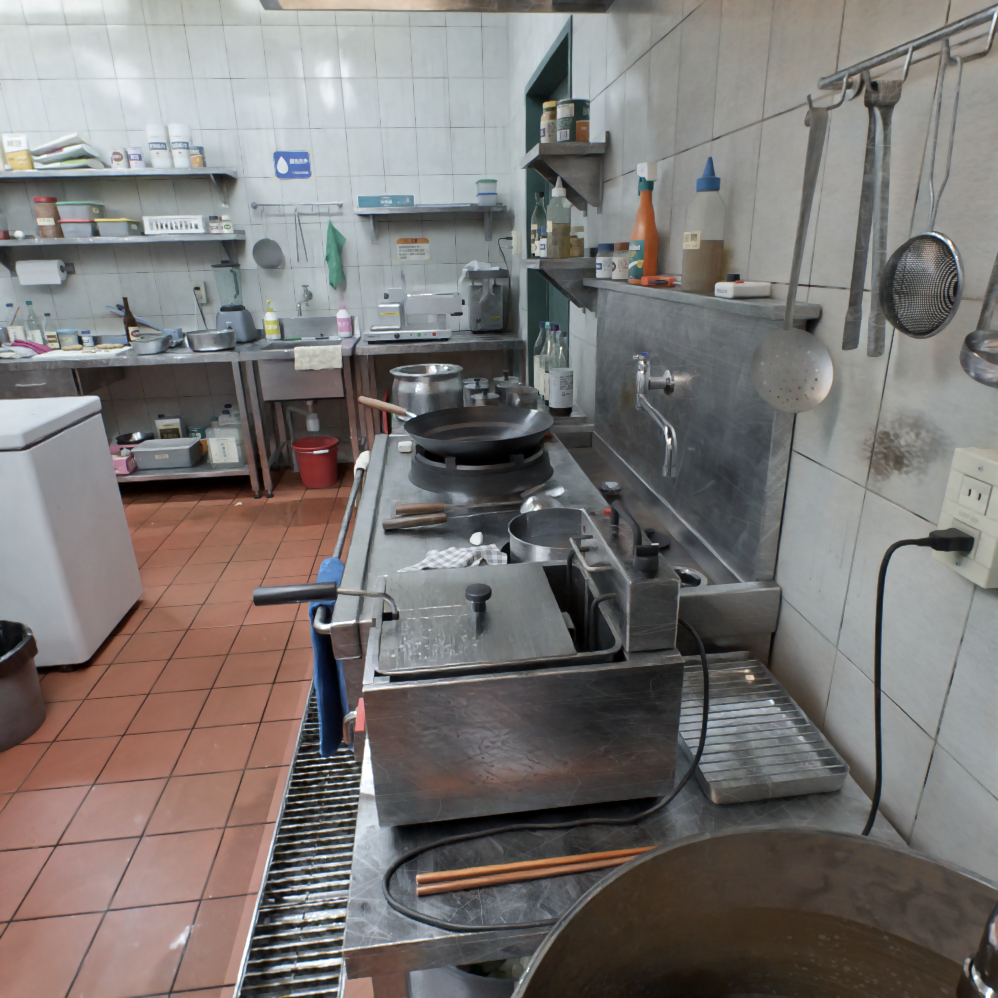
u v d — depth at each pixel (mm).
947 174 624
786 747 931
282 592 824
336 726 1341
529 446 1694
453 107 3867
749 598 1122
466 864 766
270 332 4057
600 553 874
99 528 2409
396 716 745
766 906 578
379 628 840
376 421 4394
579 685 760
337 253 3976
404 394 2165
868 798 842
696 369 1336
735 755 919
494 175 4019
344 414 4413
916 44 689
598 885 503
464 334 4116
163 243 3932
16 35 3504
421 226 4069
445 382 2165
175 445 3897
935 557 713
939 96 620
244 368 4235
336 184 3934
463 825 819
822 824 806
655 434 1605
